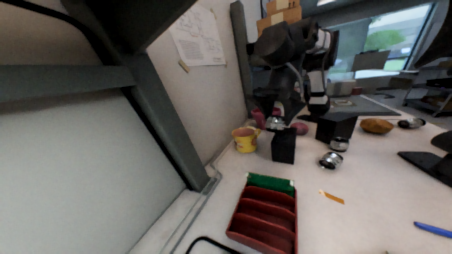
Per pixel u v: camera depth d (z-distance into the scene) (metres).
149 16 0.149
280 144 0.372
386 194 0.275
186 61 0.366
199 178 0.343
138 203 0.263
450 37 0.202
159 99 0.233
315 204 0.277
